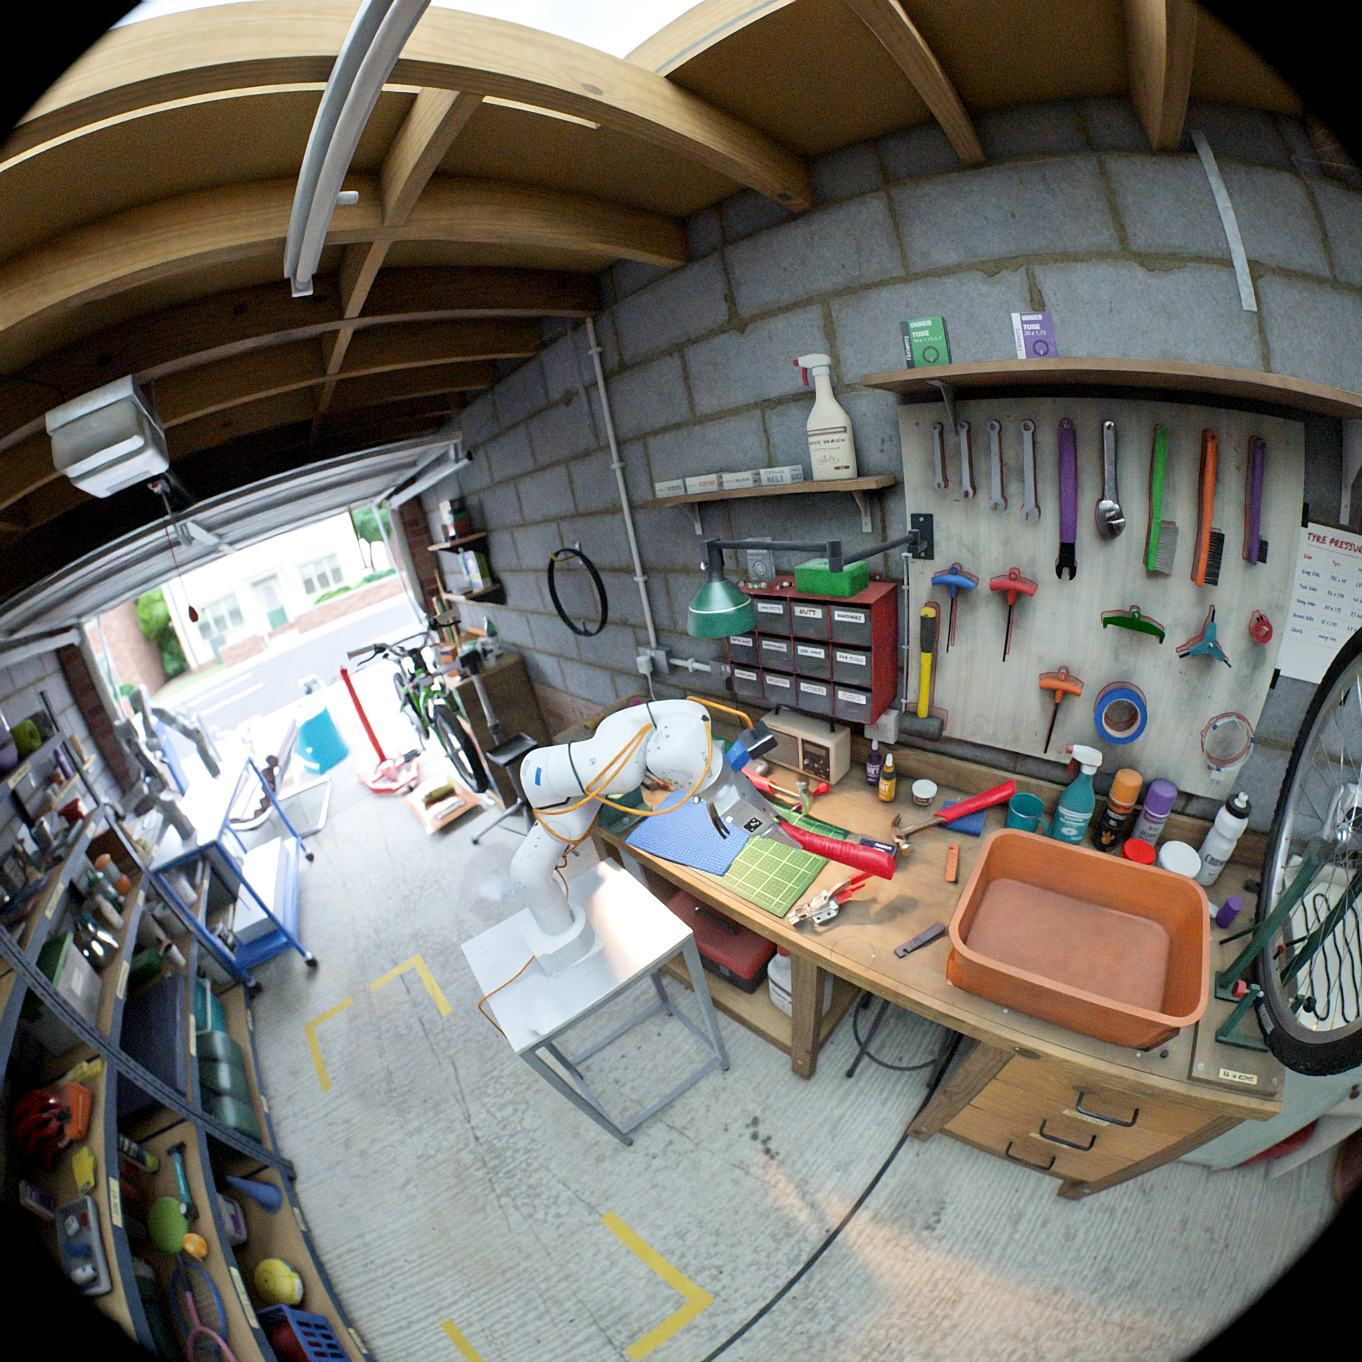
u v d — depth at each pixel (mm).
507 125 454
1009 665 871
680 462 1327
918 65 245
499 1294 555
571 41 280
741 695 1562
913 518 900
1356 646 228
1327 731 359
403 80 214
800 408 1004
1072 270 470
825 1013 1215
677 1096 1119
